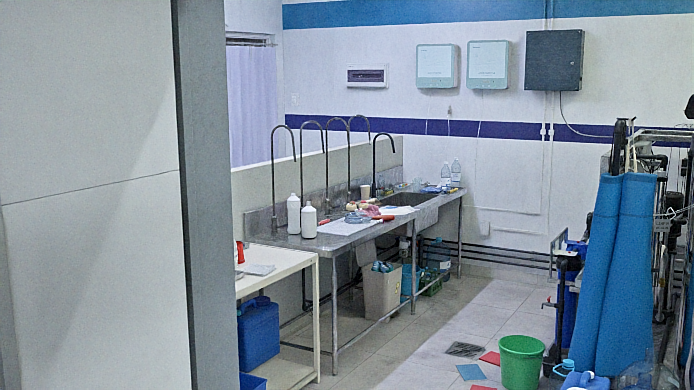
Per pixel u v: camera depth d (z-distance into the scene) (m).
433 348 4.362
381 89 5.991
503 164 5.539
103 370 0.796
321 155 4.774
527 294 5.382
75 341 0.755
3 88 0.651
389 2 5.812
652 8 4.789
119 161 0.792
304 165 4.591
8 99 0.657
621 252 3.270
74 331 0.752
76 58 0.725
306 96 6.405
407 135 5.938
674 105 4.821
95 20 0.743
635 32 4.871
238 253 3.529
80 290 0.756
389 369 4.063
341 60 6.147
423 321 4.828
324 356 4.253
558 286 3.800
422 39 5.715
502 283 5.661
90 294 0.769
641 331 3.334
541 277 5.535
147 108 0.826
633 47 4.895
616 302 3.310
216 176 1.020
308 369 3.879
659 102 4.868
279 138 6.528
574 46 4.956
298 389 3.701
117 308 0.808
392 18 5.822
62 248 0.729
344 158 5.070
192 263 0.972
